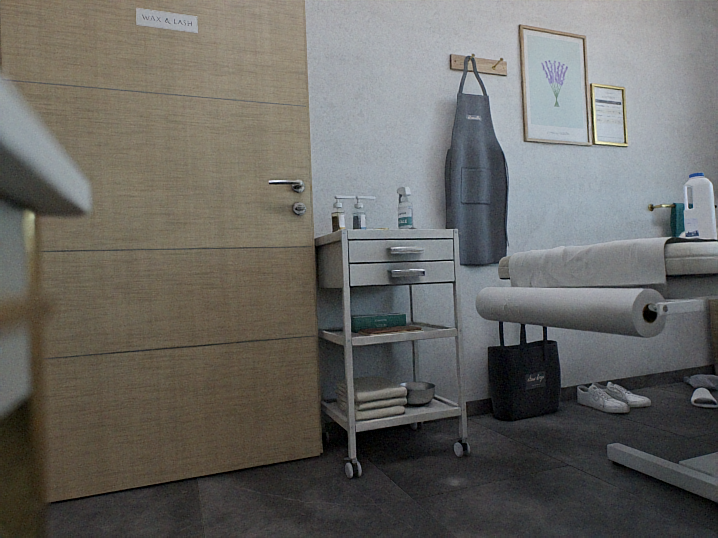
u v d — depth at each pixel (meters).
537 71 2.503
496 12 2.433
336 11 2.131
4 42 1.536
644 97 2.778
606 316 1.074
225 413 1.736
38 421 0.327
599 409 2.307
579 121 2.592
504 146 2.424
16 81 1.543
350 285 1.659
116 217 1.632
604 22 2.688
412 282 1.742
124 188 1.644
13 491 0.315
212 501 1.518
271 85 1.832
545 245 2.495
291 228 1.842
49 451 1.543
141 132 1.668
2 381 0.267
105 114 1.630
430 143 2.276
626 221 2.699
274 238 1.818
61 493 1.551
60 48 1.590
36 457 0.322
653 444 1.846
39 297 0.182
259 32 1.823
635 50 2.765
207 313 1.725
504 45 2.444
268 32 1.835
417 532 1.287
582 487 1.510
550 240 2.507
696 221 1.567
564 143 2.540
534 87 2.493
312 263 1.867
